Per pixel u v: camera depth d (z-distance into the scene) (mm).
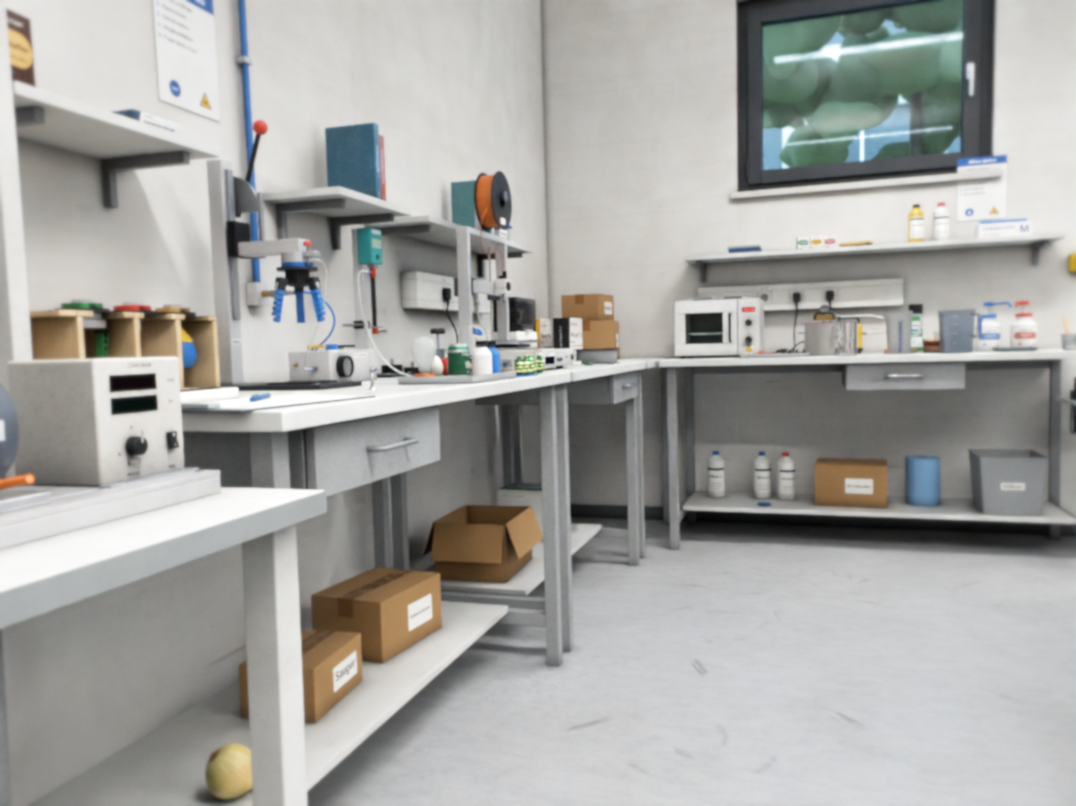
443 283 3364
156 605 1990
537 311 4708
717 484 4421
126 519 970
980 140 4256
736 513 4661
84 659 1798
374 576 2457
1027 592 3294
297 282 1909
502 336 3198
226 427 1246
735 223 4568
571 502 4955
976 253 4232
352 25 2846
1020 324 3863
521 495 3563
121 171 1850
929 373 3686
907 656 2664
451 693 2465
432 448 1747
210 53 2176
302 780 1146
